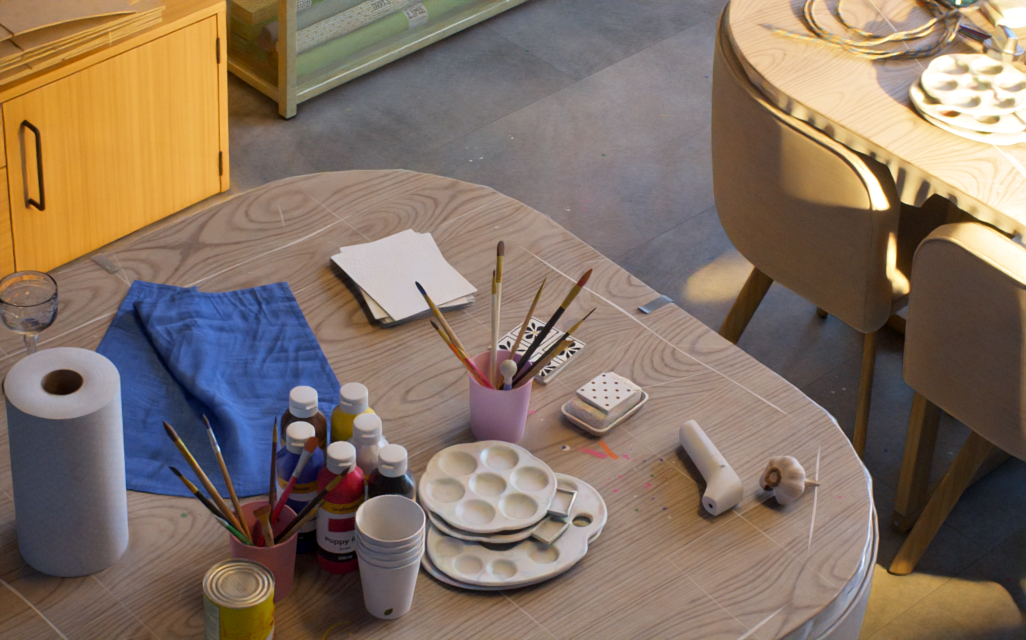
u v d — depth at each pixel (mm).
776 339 4616
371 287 3407
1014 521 4267
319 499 2897
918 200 4134
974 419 3784
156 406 3221
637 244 4820
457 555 3012
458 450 3127
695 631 2958
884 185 3810
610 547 3061
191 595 2966
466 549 3020
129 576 2986
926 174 3711
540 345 3331
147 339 3324
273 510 2964
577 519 3084
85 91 4515
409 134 5069
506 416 3162
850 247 3886
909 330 3808
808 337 4625
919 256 3716
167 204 4794
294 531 2893
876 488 4315
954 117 3785
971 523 4258
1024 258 3602
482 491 3081
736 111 3963
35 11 4310
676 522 3101
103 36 4419
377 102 5152
